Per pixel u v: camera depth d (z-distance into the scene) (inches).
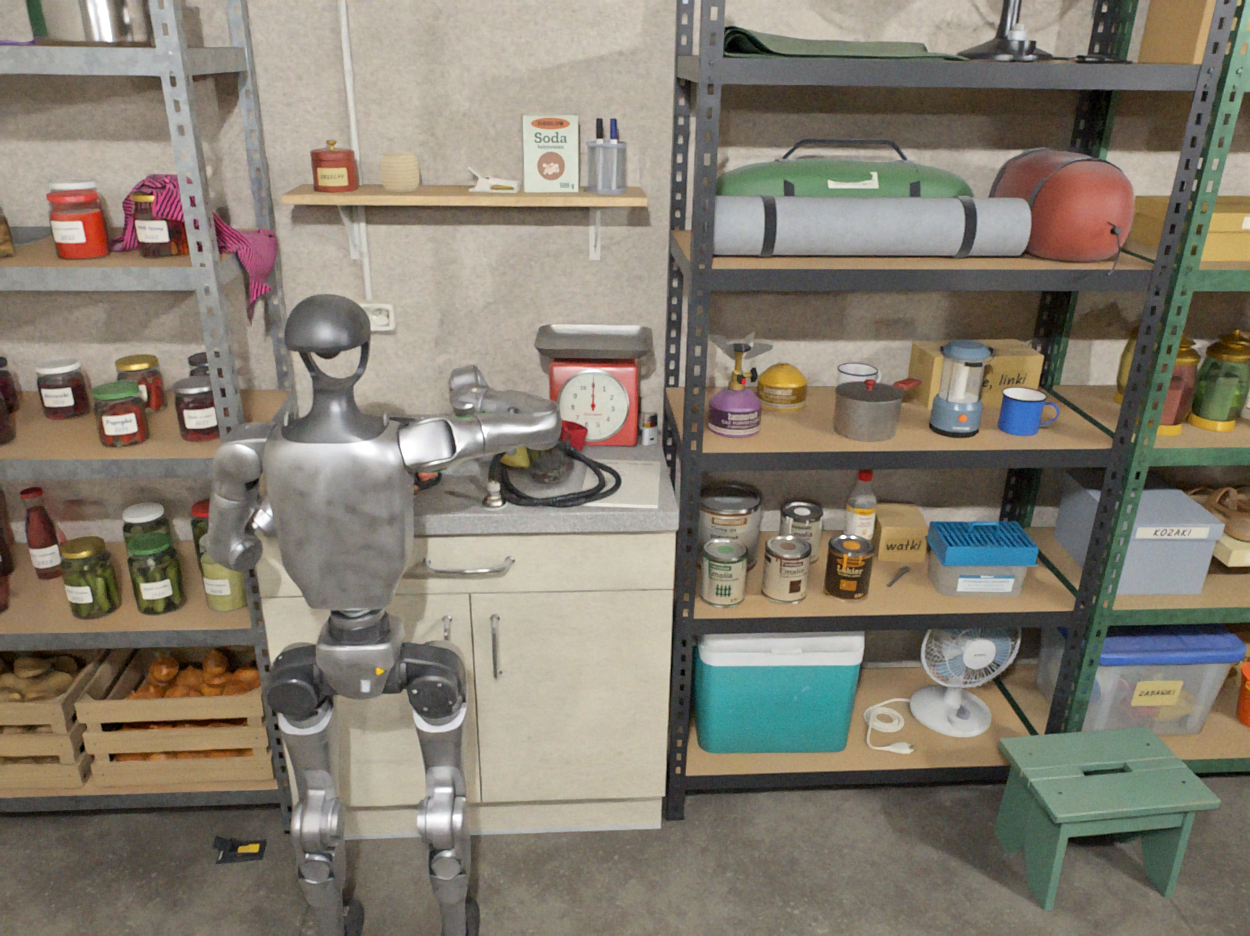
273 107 78.40
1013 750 82.99
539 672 77.83
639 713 80.10
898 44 74.41
